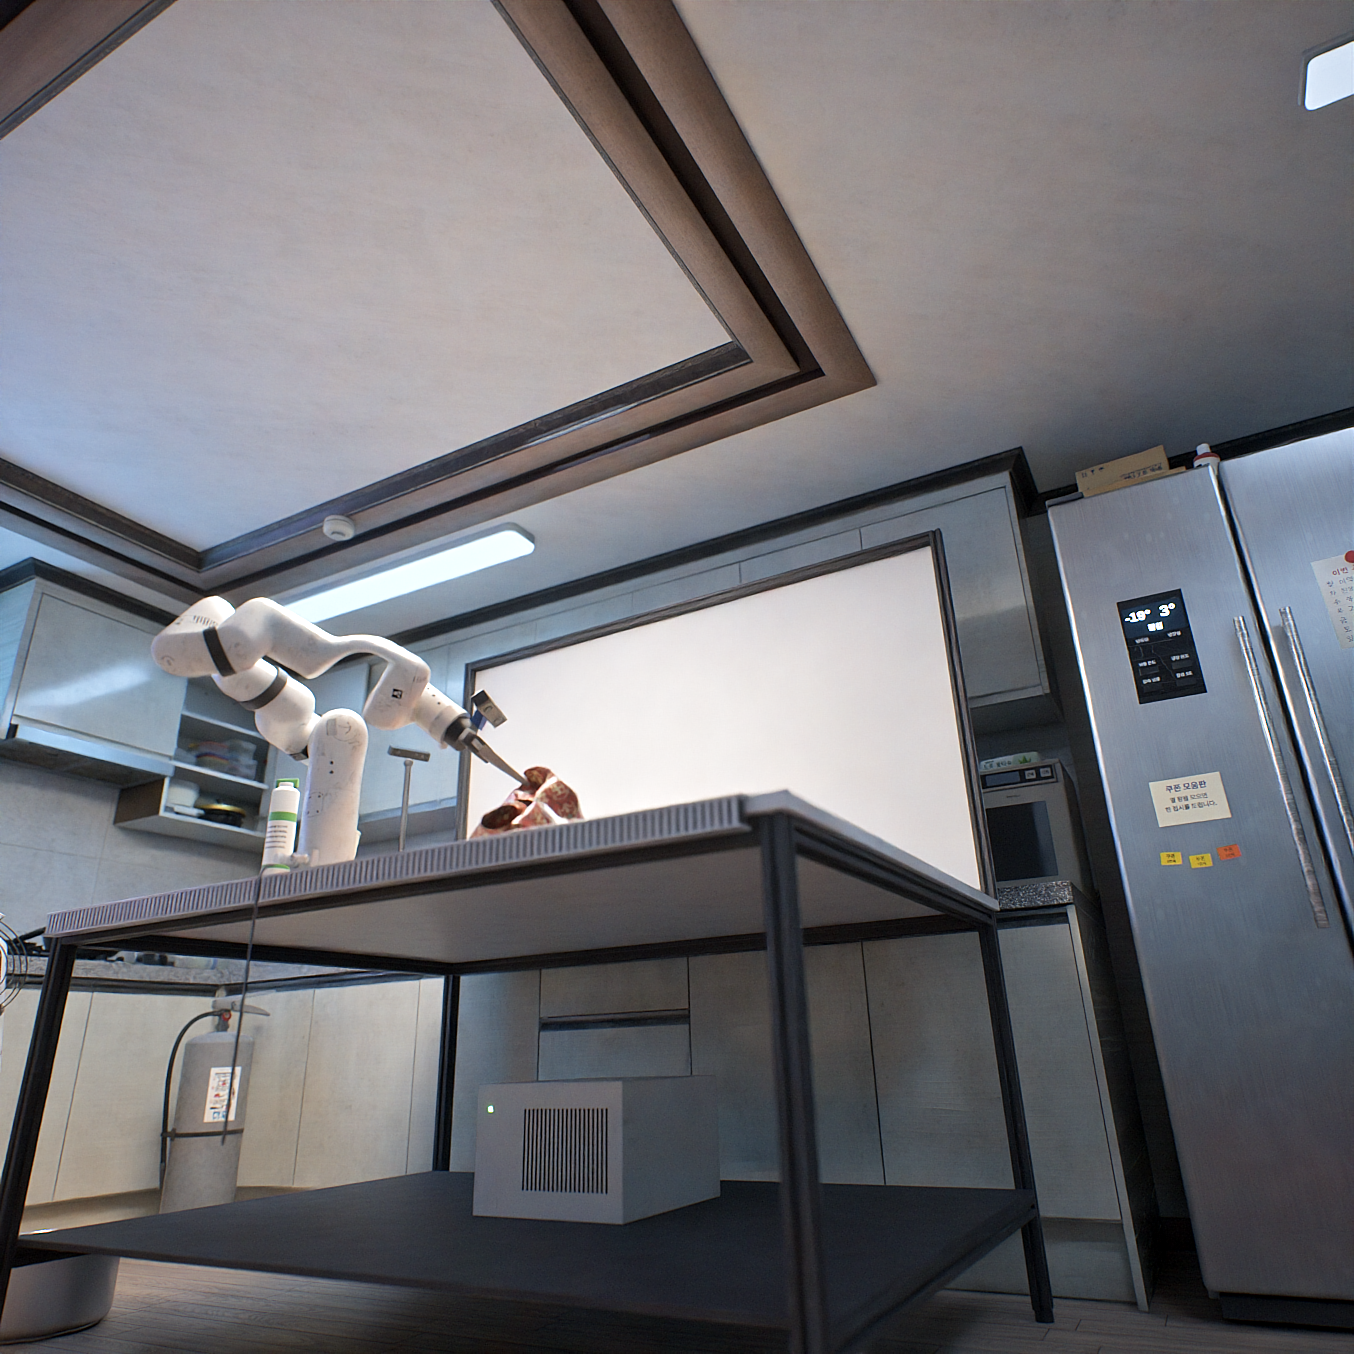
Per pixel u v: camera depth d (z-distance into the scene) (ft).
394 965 8.638
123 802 12.495
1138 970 8.729
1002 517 9.680
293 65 5.936
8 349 8.157
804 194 6.753
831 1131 7.458
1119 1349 5.417
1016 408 9.091
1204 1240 5.869
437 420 9.238
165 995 10.705
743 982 8.196
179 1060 10.695
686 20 5.595
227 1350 6.000
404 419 9.208
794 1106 3.508
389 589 11.740
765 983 8.100
